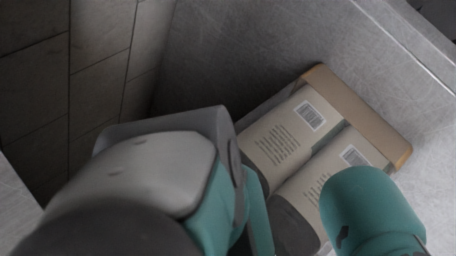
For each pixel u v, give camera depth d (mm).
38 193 857
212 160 76
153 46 784
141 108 925
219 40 676
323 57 551
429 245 562
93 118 809
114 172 64
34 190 837
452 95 457
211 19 668
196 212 61
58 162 829
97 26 633
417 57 466
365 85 526
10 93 599
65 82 671
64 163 849
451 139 478
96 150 83
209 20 672
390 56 487
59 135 765
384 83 507
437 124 482
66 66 646
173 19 734
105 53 694
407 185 546
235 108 720
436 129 486
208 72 730
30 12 525
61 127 751
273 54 609
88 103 760
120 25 671
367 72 516
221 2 637
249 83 670
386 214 132
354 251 129
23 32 539
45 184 852
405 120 508
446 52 449
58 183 889
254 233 107
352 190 140
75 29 603
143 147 73
